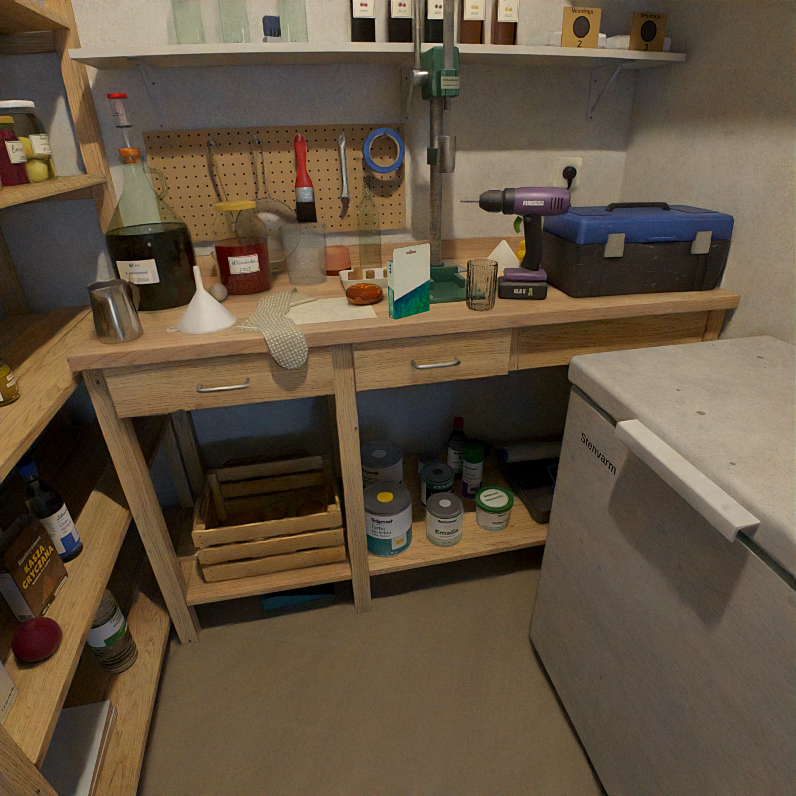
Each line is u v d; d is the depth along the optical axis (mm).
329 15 1188
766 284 1089
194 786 1030
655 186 1397
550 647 1173
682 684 714
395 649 1323
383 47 1079
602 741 966
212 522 1447
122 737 1028
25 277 1315
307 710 1179
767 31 991
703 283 1172
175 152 1244
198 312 995
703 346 958
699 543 655
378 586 1514
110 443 1027
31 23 973
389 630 1376
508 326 1065
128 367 946
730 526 552
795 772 528
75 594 920
